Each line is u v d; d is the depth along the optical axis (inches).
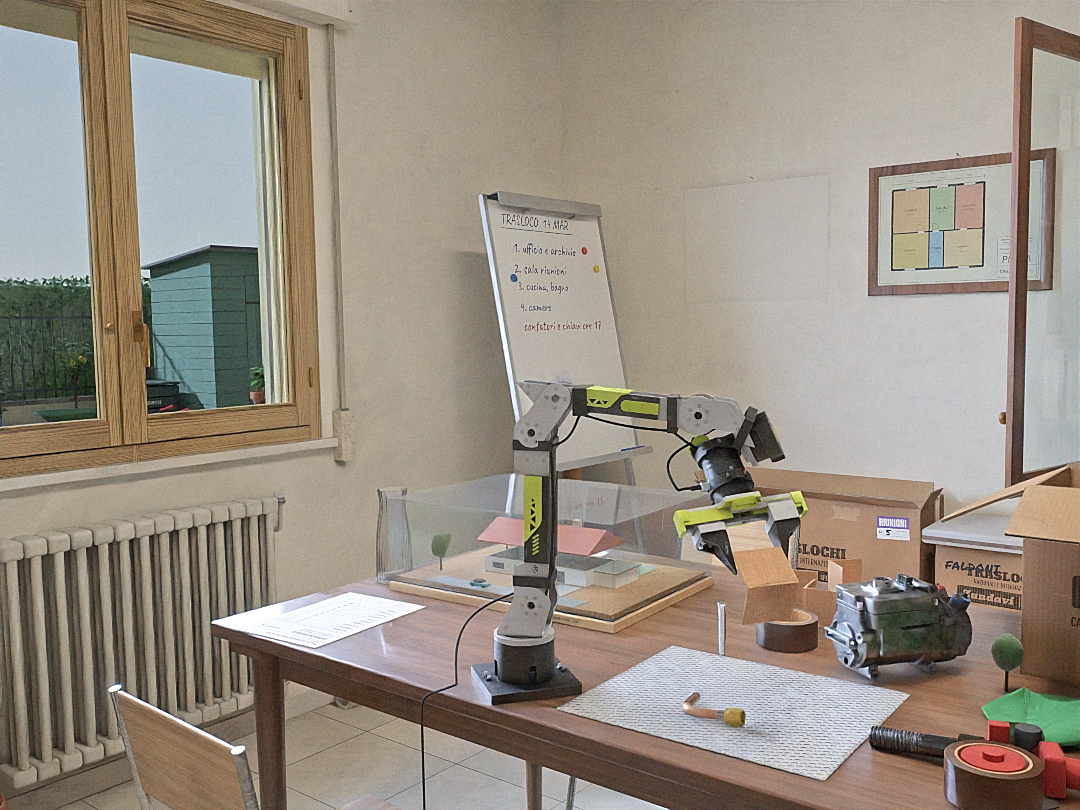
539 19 167.13
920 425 138.54
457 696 59.45
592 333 153.37
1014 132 95.91
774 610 52.68
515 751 60.18
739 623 72.77
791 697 58.02
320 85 132.51
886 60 137.70
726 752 50.76
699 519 54.54
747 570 52.41
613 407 57.19
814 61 144.10
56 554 102.78
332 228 135.01
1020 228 96.69
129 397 112.67
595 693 59.38
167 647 113.03
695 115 156.79
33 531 105.67
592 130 169.23
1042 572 60.34
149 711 54.31
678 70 158.08
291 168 129.14
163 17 114.58
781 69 147.33
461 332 155.43
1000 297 130.81
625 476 170.34
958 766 44.47
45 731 102.53
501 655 59.80
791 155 147.36
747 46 150.43
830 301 145.31
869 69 139.25
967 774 44.05
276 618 75.69
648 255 164.14
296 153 129.66
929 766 49.07
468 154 155.08
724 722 54.04
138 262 113.39
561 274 149.59
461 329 155.41
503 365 163.48
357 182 138.07
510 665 59.44
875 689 59.03
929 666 61.61
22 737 100.72
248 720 127.11
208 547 119.56
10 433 103.24
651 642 68.79
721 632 65.60
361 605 78.84
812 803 45.55
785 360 150.40
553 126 171.16
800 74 145.56
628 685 60.38
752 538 102.60
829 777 48.07
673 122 159.34
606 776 55.97
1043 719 52.78
